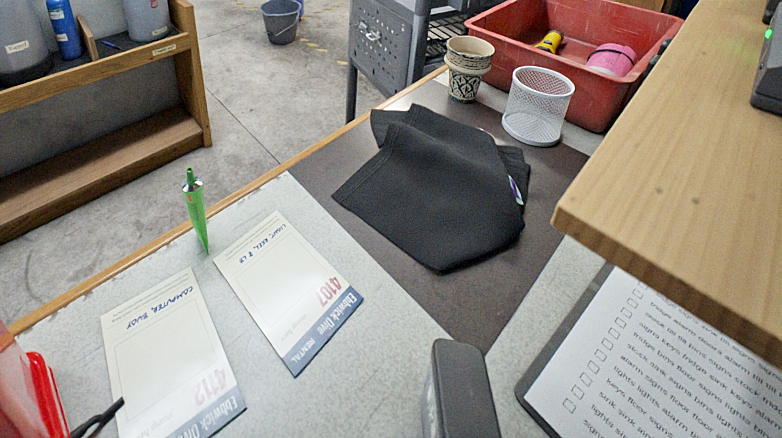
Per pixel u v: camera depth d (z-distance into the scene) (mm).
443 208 478
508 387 322
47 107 1607
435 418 261
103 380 338
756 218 200
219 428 305
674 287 178
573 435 288
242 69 2512
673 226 199
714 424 286
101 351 359
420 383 328
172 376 338
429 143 548
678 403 300
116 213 1531
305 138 1891
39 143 1629
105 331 373
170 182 1669
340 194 514
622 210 210
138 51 1495
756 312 160
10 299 1233
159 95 1920
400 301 391
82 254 1373
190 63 1699
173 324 378
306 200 511
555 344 346
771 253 182
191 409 317
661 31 740
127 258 445
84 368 347
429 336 361
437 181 515
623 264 195
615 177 231
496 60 705
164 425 308
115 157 1661
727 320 164
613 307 369
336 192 517
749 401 296
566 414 300
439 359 273
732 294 167
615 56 706
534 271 410
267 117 2052
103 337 368
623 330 351
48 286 1270
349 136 621
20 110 1545
